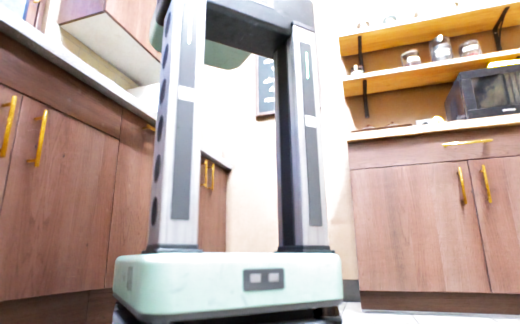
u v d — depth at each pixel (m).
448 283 1.406
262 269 0.694
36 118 0.946
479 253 1.396
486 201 1.434
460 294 1.436
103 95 1.229
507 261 1.359
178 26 0.785
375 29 1.991
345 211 2.016
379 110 2.100
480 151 1.489
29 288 0.895
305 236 0.813
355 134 1.660
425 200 1.513
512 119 1.453
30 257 0.905
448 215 1.468
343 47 2.164
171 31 0.787
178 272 0.614
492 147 1.478
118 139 1.298
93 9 1.689
